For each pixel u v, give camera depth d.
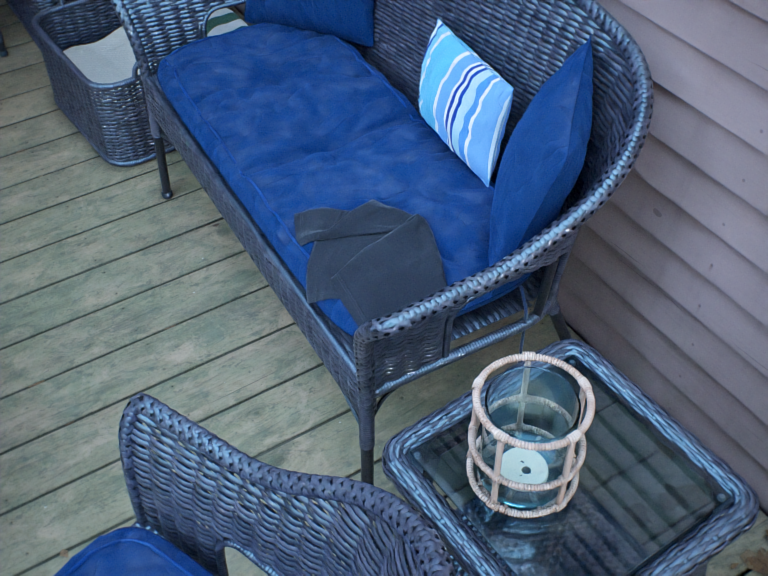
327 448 1.996
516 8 1.809
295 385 2.117
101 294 2.324
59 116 2.862
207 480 1.261
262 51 2.221
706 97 1.600
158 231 2.488
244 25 3.057
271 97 2.086
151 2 2.247
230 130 2.009
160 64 2.244
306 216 1.802
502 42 1.854
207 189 2.101
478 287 1.456
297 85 2.123
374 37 2.268
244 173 1.944
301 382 2.123
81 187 2.619
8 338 2.223
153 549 1.322
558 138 1.465
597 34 1.654
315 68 2.178
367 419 1.683
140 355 2.182
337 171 1.900
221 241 2.459
